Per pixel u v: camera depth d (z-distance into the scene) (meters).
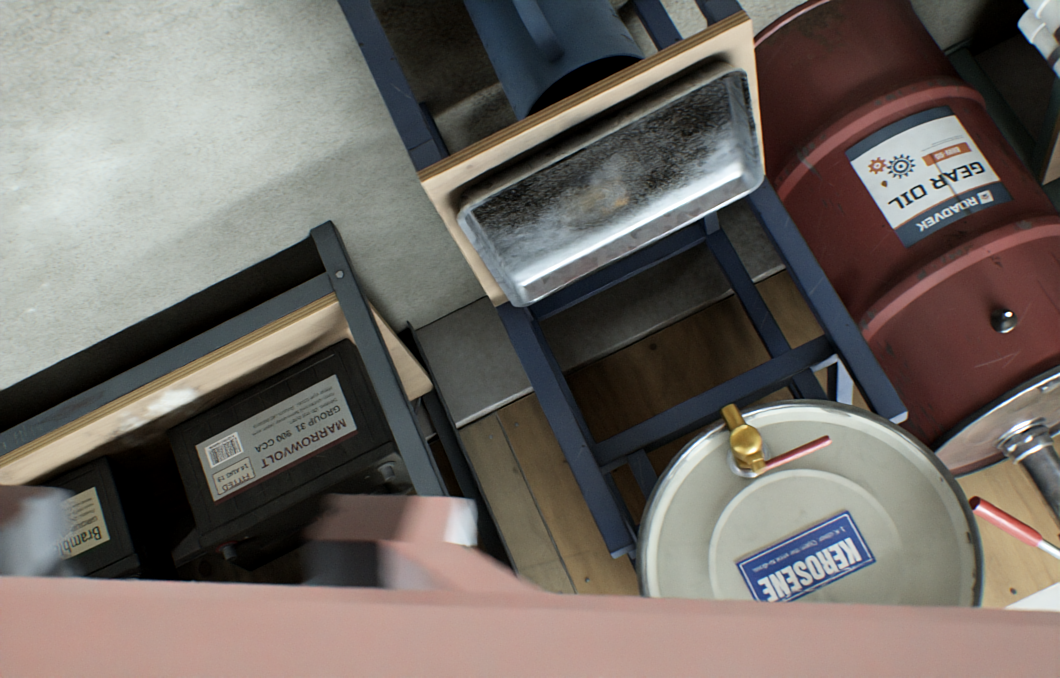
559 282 1.645
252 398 2.043
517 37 1.539
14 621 0.091
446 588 0.119
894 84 1.917
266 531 2.008
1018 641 0.089
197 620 0.091
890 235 1.849
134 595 0.095
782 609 0.095
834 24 1.971
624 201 1.578
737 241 2.316
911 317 1.819
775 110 1.988
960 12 2.199
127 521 2.006
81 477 2.042
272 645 0.087
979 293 1.773
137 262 1.887
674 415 1.625
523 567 2.207
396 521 0.137
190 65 1.590
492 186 1.410
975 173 1.847
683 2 1.872
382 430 1.967
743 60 1.425
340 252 1.962
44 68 1.501
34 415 2.131
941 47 2.274
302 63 1.666
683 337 2.291
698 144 1.532
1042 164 2.123
